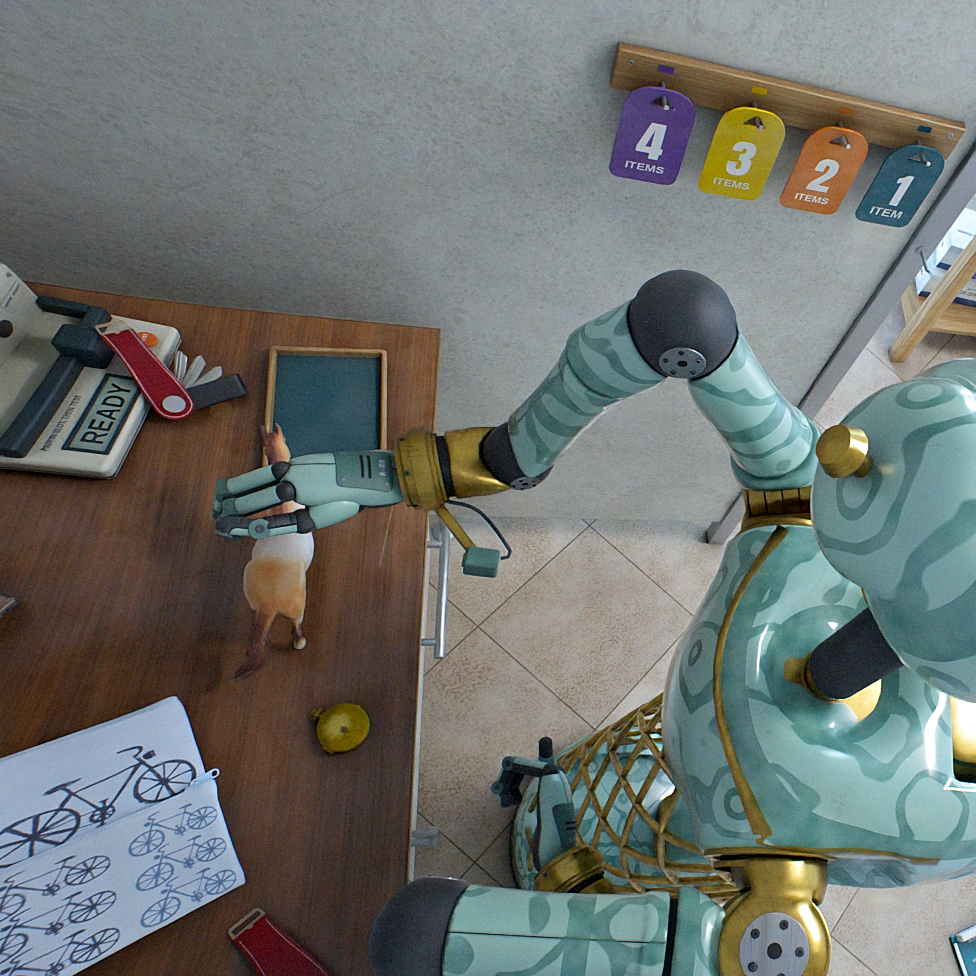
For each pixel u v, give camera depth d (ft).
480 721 5.776
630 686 6.249
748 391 2.070
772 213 3.667
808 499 2.446
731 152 3.183
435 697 5.733
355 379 3.428
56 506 2.904
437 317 3.985
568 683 6.096
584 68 2.909
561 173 3.313
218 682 2.838
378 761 2.914
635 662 6.336
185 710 2.776
